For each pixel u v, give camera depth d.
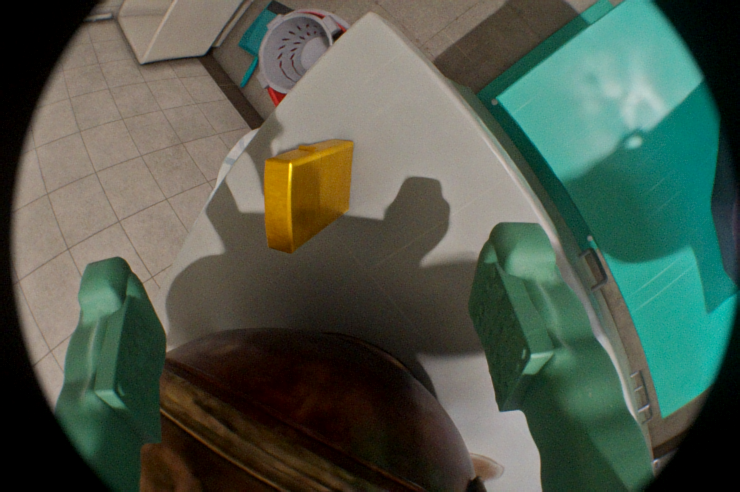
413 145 0.155
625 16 0.160
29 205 0.364
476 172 0.149
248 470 0.072
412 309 0.191
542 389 0.054
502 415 0.201
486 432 0.213
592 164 0.228
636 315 0.256
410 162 0.158
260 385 0.107
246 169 0.193
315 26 0.737
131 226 0.578
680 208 0.203
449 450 0.119
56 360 0.316
